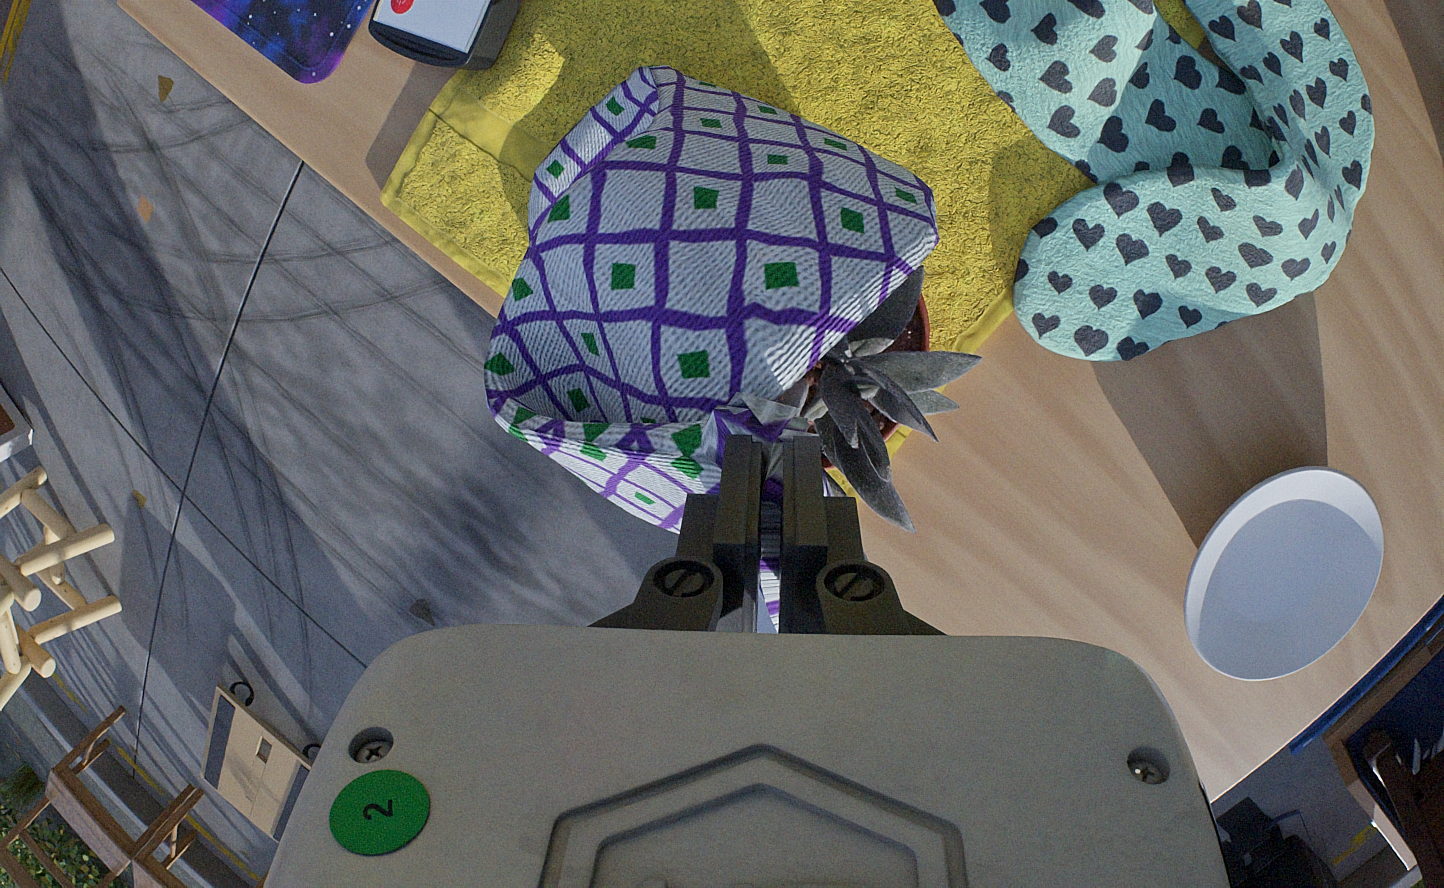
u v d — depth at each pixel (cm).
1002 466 32.7
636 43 29.2
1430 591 28.8
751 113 23.1
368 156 34.0
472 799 7.3
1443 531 27.6
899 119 28.1
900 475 33.9
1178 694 34.5
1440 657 111.1
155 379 169.8
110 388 176.1
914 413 18.9
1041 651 8.9
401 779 7.5
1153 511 31.7
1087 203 26.9
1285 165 20.7
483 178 32.7
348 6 31.1
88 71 142.3
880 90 27.9
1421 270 24.1
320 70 32.6
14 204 164.4
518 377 22.8
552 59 29.7
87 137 149.3
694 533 14.8
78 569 213.7
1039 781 7.2
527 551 158.8
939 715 8.1
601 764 7.7
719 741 7.9
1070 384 30.7
